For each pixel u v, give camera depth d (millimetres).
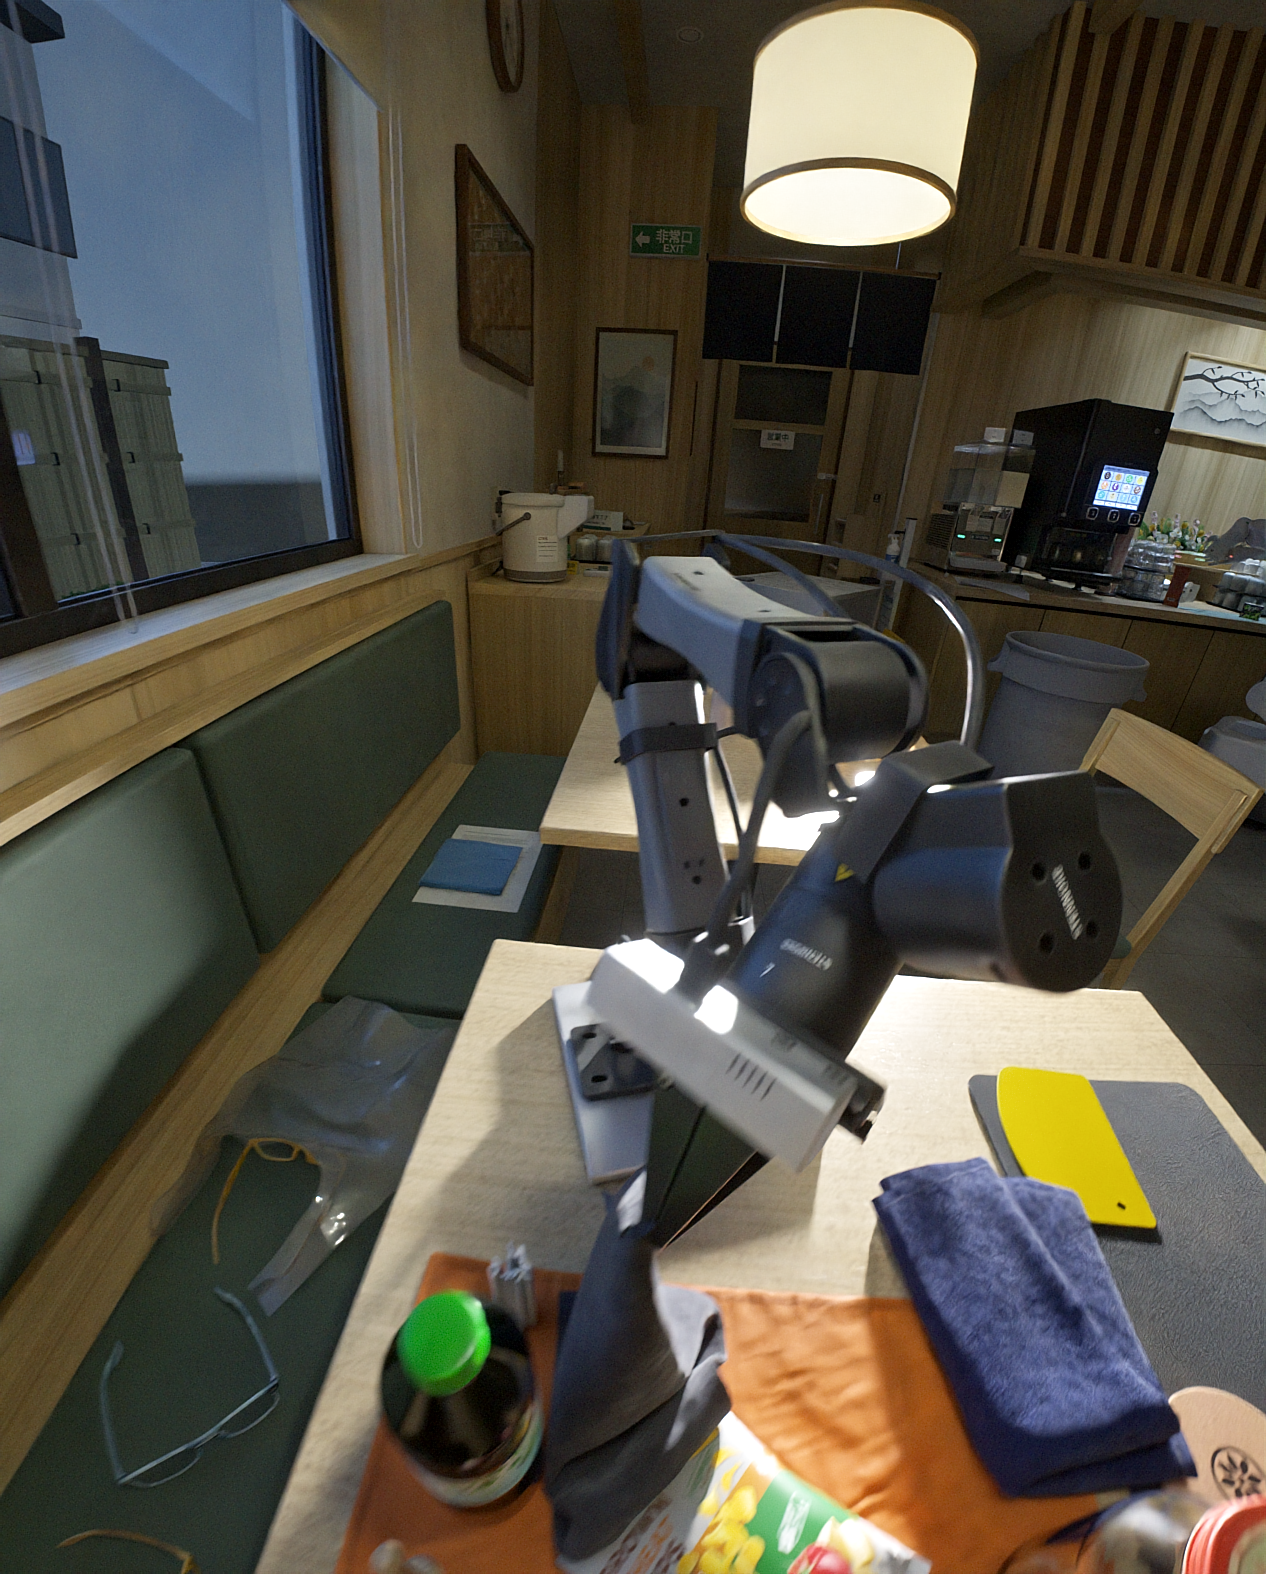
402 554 1454
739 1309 377
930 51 611
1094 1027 603
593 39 2232
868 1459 304
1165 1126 494
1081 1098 520
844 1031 239
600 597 1921
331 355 1227
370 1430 306
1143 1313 364
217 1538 400
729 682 322
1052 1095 523
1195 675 2872
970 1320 348
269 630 984
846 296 3083
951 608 328
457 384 1677
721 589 381
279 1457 457
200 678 837
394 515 1411
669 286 3104
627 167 2853
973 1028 600
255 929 904
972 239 2540
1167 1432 275
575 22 2127
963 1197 417
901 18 592
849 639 306
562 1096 516
